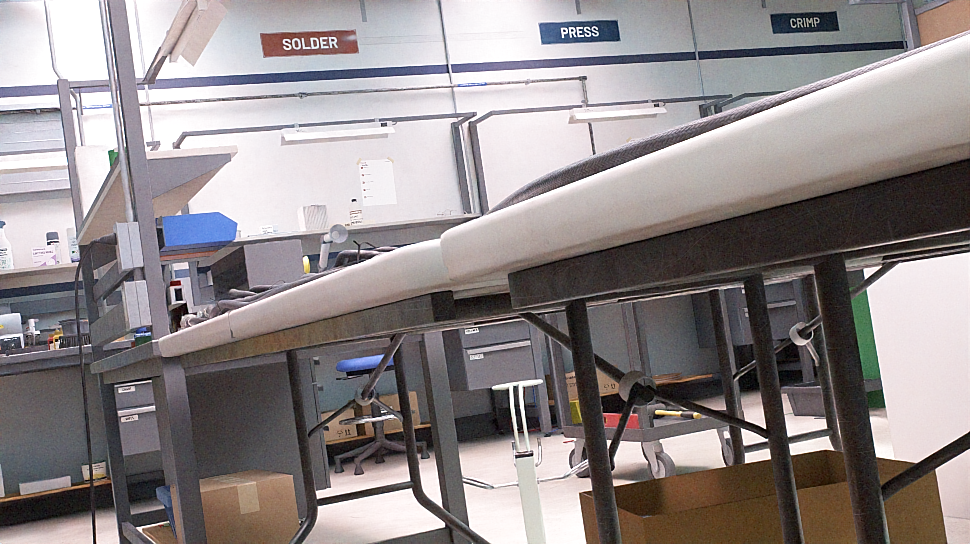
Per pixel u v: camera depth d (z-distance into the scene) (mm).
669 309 8018
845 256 946
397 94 7433
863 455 930
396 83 7437
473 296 1416
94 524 2784
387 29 7450
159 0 6932
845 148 540
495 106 7679
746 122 604
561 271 892
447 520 2728
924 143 497
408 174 7408
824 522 1897
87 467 6308
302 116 7188
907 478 929
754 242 670
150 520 4459
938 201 540
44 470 6449
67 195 6631
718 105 8256
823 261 939
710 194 643
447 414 3083
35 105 6614
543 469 5340
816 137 554
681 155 659
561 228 802
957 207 531
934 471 1937
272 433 4229
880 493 932
